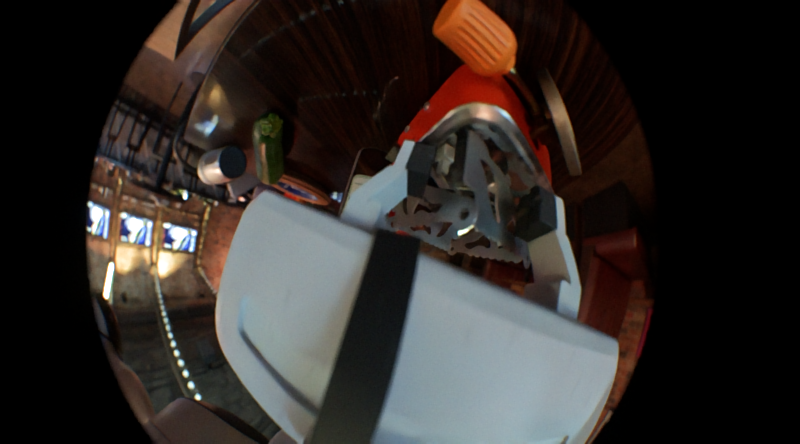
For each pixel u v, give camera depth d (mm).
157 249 2404
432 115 64
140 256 1777
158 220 2450
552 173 78
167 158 601
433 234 123
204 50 342
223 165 212
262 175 210
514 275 2124
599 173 349
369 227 51
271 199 56
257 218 55
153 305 2188
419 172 54
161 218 2541
